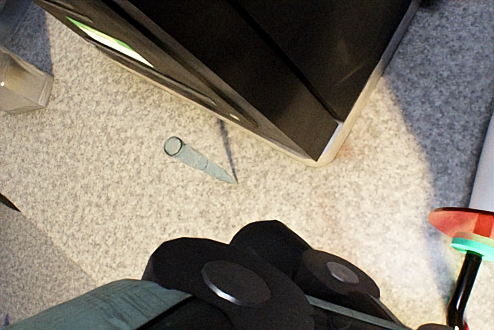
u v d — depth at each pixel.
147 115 0.282
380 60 0.216
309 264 0.110
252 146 0.250
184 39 0.136
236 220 0.242
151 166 0.271
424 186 0.210
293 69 0.178
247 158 0.249
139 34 0.148
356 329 0.056
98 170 0.286
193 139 0.265
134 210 0.267
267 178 0.241
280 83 0.174
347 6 0.180
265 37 0.160
